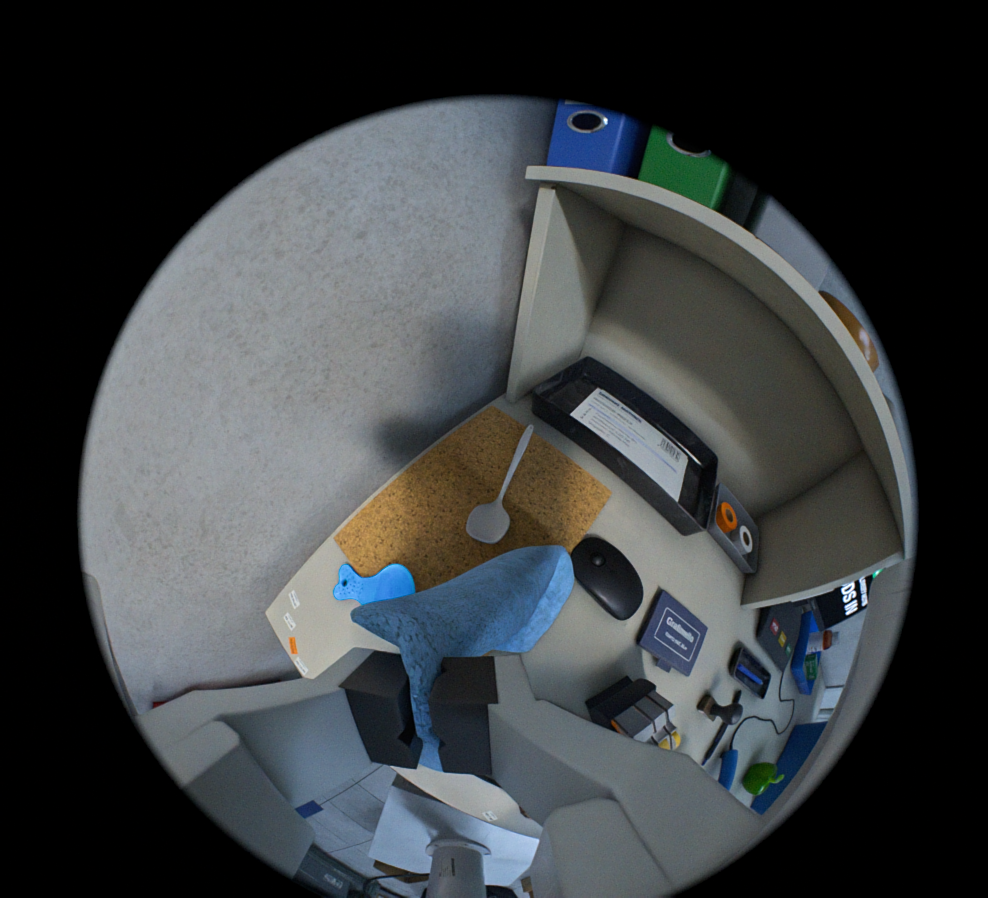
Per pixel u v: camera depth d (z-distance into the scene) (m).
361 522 0.246
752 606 0.218
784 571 0.176
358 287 0.110
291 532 0.223
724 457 0.304
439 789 0.136
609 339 0.323
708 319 0.172
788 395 0.136
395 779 0.203
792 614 0.201
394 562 0.233
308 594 0.210
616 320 0.285
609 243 0.157
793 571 0.157
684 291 0.166
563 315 0.247
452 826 0.152
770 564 0.215
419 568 0.234
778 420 0.174
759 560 0.246
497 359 0.333
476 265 0.164
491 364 0.332
